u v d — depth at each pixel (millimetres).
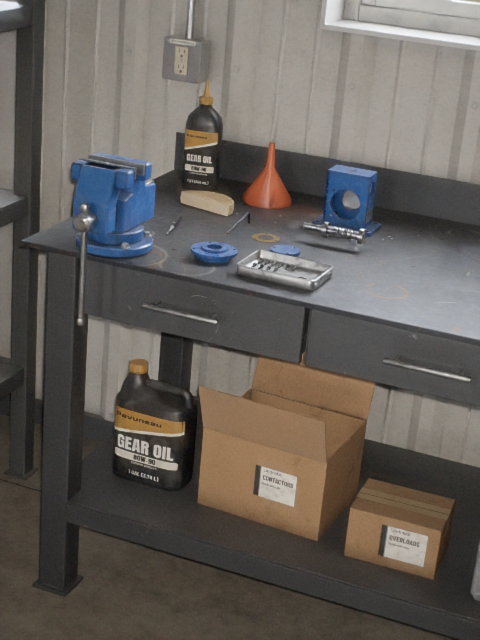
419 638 2810
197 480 2905
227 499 2767
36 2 2893
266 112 3103
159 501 2798
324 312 2371
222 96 3132
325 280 2448
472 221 2941
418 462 3089
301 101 3059
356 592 2546
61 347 2639
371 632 2817
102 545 3066
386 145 3011
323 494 2653
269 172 2941
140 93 3213
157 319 2520
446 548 2695
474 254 2720
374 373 2371
